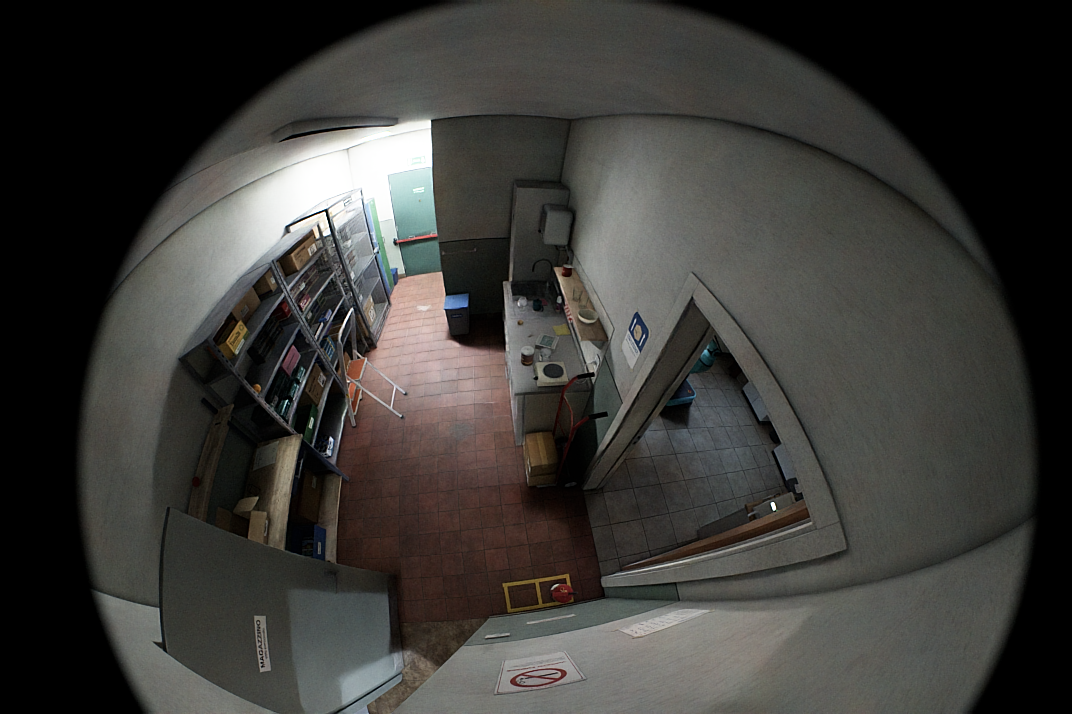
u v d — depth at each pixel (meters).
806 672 0.217
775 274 0.501
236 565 0.542
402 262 3.740
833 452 0.462
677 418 3.308
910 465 0.259
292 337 1.526
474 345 3.382
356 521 2.261
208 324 0.679
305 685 0.682
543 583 2.309
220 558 0.467
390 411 2.812
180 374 0.600
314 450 1.836
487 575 2.273
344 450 2.534
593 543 2.519
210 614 0.343
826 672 0.188
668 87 0.219
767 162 0.315
